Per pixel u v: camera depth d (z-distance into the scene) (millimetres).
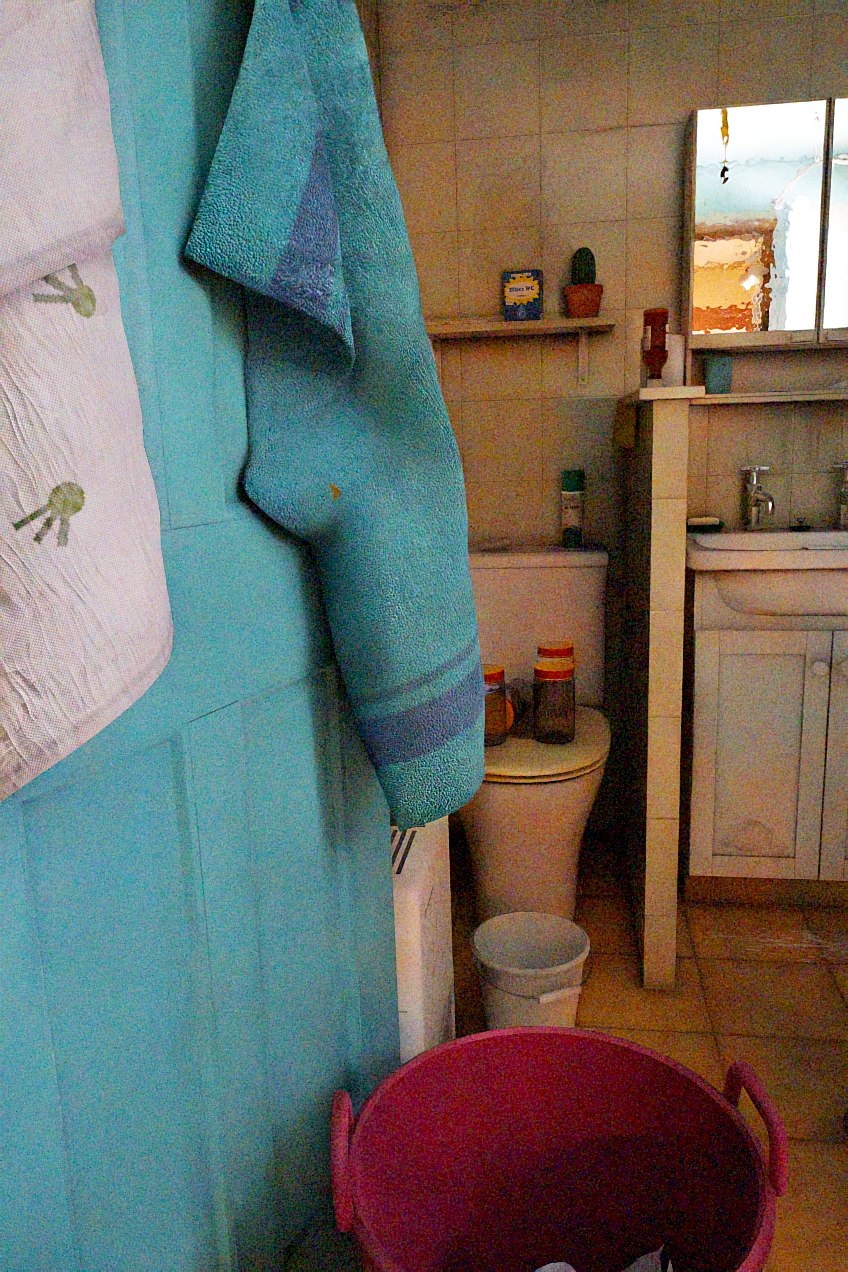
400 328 850
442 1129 1014
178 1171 837
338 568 914
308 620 957
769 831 2127
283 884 961
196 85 776
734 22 2143
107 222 545
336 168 823
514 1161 1051
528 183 2277
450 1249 1034
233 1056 887
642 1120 1001
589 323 2184
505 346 2365
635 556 2112
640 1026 1782
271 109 752
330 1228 1078
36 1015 670
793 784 2096
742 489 2357
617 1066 1011
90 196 531
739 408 2317
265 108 750
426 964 1298
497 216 2303
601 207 2265
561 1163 1049
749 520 2315
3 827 634
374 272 838
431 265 2349
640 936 1979
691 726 2113
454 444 889
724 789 2121
